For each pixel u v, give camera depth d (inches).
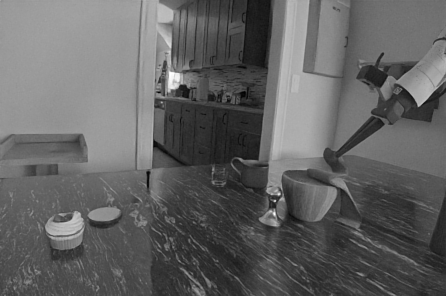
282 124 74.67
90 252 17.00
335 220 24.86
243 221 23.78
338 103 87.77
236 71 139.33
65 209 22.64
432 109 60.59
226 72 147.81
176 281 15.23
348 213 25.08
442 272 17.09
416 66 21.52
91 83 47.95
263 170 32.35
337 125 88.84
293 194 24.18
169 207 25.38
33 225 19.23
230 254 18.51
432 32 62.01
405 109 21.86
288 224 23.92
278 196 22.71
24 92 42.29
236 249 19.20
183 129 142.28
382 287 15.65
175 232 20.85
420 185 40.43
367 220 25.91
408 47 67.77
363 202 31.06
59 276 14.25
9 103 41.31
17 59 40.74
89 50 46.66
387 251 20.06
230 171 39.86
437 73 20.28
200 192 30.06
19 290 12.54
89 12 45.33
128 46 50.18
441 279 16.27
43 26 41.87
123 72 50.63
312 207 23.76
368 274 17.01
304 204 23.86
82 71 46.73
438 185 41.15
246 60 114.25
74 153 39.04
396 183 40.66
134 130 53.88
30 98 42.97
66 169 48.29
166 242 19.30
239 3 114.57
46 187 27.01
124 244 18.46
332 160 25.16
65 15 43.36
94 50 47.11
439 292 14.91
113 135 51.85
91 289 13.68
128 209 24.11
